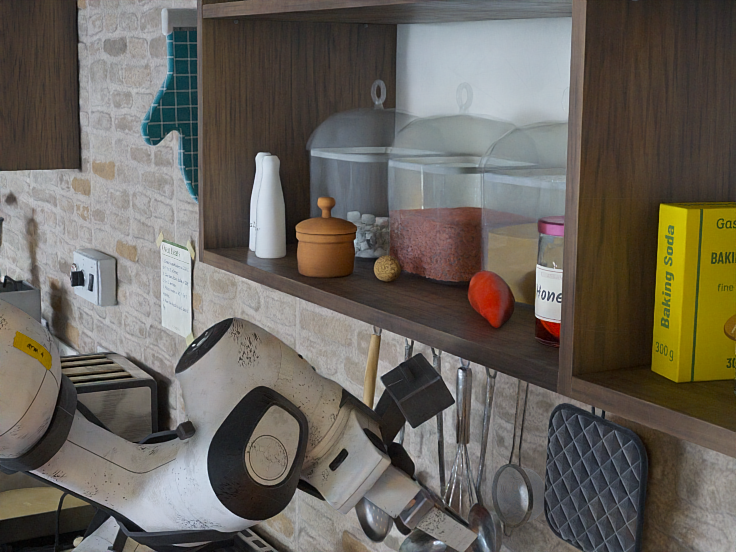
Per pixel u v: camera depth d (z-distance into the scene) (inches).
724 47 42.65
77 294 126.89
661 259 41.23
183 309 106.60
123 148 117.72
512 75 63.27
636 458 53.33
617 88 40.57
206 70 67.22
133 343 119.38
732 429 35.38
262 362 42.14
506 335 47.55
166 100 68.84
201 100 67.44
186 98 69.40
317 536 87.99
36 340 36.62
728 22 42.57
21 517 91.87
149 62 110.63
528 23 61.81
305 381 42.97
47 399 36.94
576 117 40.24
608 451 54.83
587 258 41.01
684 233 39.76
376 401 79.23
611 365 42.24
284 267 62.89
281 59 69.31
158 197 111.01
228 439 39.97
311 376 43.41
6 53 124.25
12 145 125.93
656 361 41.77
